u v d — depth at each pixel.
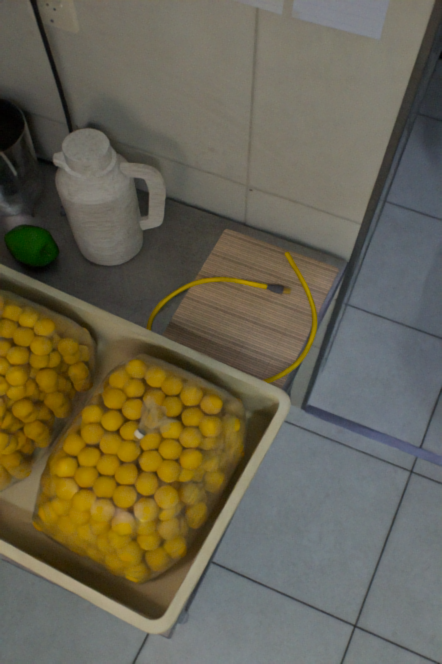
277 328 1.126
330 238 1.191
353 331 2.089
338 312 1.401
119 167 1.020
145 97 1.068
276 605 1.725
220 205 1.242
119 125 1.158
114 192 1.021
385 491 1.861
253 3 0.827
